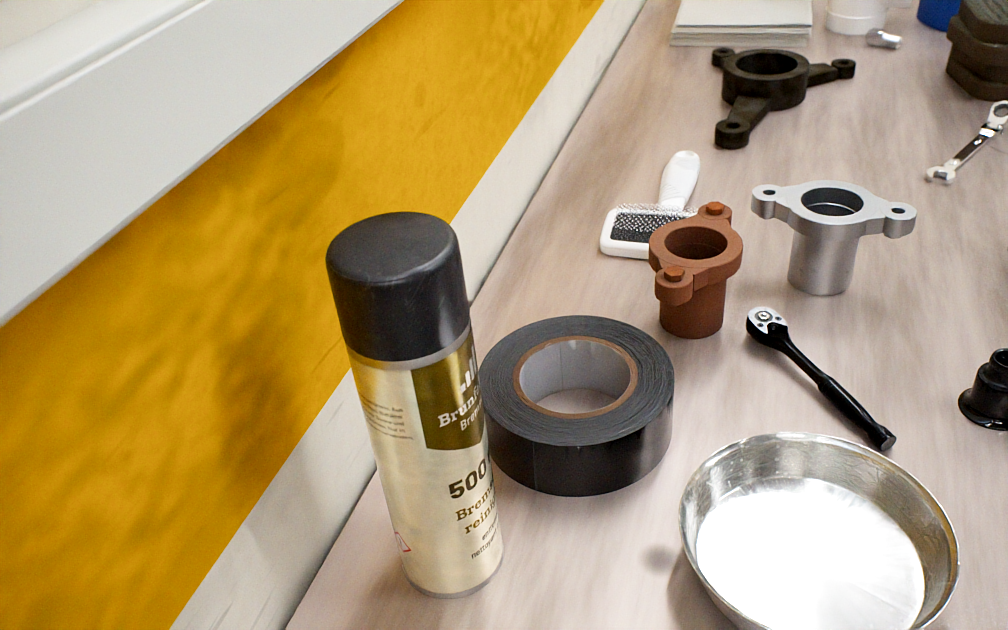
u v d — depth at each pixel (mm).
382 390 411
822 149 916
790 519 519
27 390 319
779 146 930
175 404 401
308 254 497
